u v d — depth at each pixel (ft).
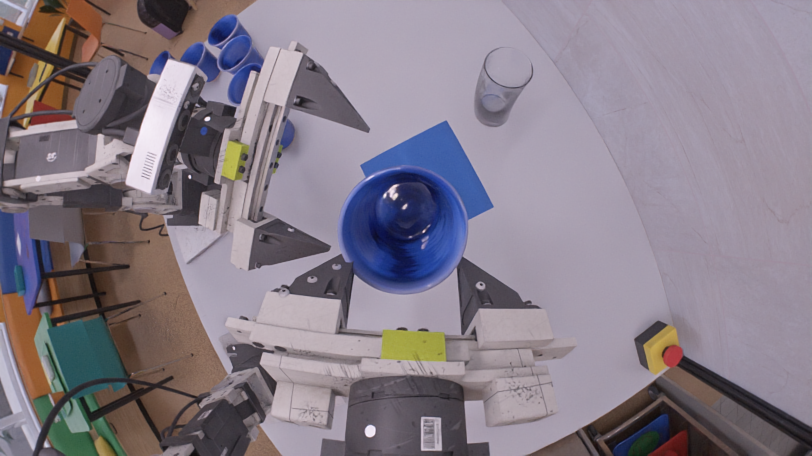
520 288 1.421
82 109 0.365
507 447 1.418
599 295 1.357
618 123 1.153
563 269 1.389
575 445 3.095
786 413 0.361
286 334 0.402
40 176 0.450
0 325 2.281
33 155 0.426
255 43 1.644
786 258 0.421
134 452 3.713
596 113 1.286
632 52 0.809
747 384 0.640
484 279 0.585
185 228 1.675
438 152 1.471
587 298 1.368
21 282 2.464
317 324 0.427
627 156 1.211
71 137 0.528
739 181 0.575
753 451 1.029
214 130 0.604
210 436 0.680
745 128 0.472
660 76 0.742
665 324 1.208
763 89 0.346
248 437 0.914
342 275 0.549
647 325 1.305
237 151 0.601
